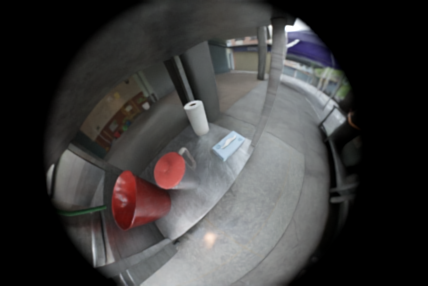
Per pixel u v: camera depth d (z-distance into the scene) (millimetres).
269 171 469
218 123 896
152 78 2206
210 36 103
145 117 1987
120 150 1391
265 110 222
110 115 1662
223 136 517
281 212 266
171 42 98
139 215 144
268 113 220
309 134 436
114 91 1327
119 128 2185
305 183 269
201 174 413
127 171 237
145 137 1208
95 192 191
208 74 499
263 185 432
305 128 498
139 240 144
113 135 2109
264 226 263
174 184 194
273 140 592
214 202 316
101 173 248
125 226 114
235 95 1289
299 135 499
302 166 349
